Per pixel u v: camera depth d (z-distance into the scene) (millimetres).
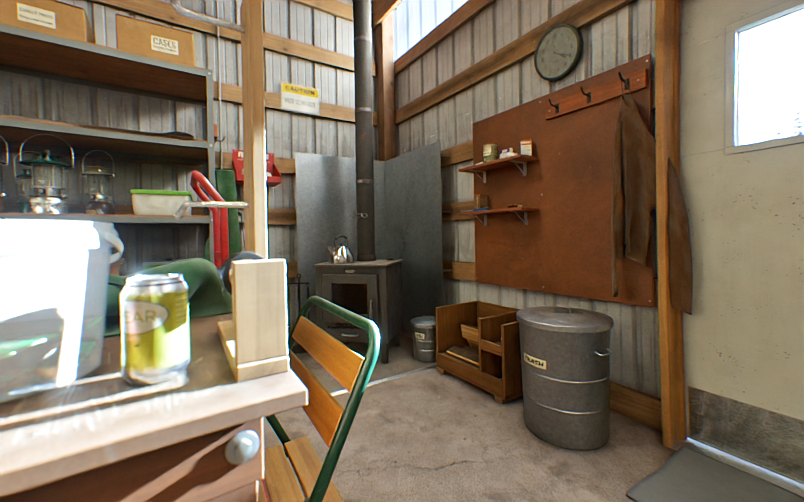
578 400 1525
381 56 3612
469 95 2784
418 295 3113
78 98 2458
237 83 3011
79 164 2453
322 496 536
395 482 1354
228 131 2960
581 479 1359
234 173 2672
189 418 325
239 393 375
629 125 1662
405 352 2815
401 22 3606
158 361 397
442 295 2827
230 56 2973
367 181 2903
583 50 1999
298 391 379
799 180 1313
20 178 2129
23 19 1943
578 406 1526
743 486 1324
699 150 1546
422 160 3023
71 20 2050
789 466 1356
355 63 2921
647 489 1296
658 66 1556
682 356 1598
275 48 3139
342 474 1404
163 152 2556
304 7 3324
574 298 2071
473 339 2424
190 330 635
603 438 1562
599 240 1882
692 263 1573
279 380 407
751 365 1428
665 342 1551
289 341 921
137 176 2638
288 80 3256
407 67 3522
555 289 2110
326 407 621
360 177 2905
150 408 347
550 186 2125
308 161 3149
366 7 2909
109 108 2544
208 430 332
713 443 1534
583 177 1950
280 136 3195
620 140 1699
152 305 394
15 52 2099
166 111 2724
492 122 2507
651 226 1616
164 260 2561
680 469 1402
